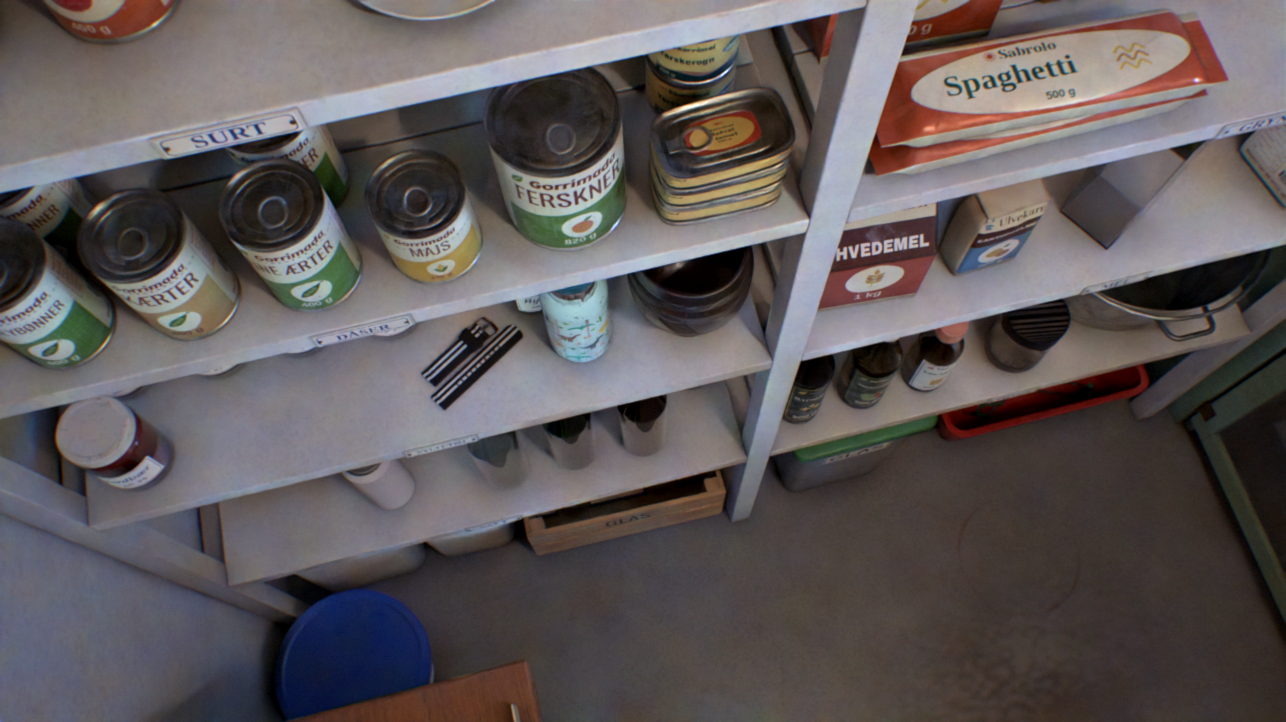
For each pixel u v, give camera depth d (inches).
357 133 35.60
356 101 23.31
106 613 47.18
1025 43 33.73
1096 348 62.03
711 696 71.03
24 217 30.68
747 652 72.03
